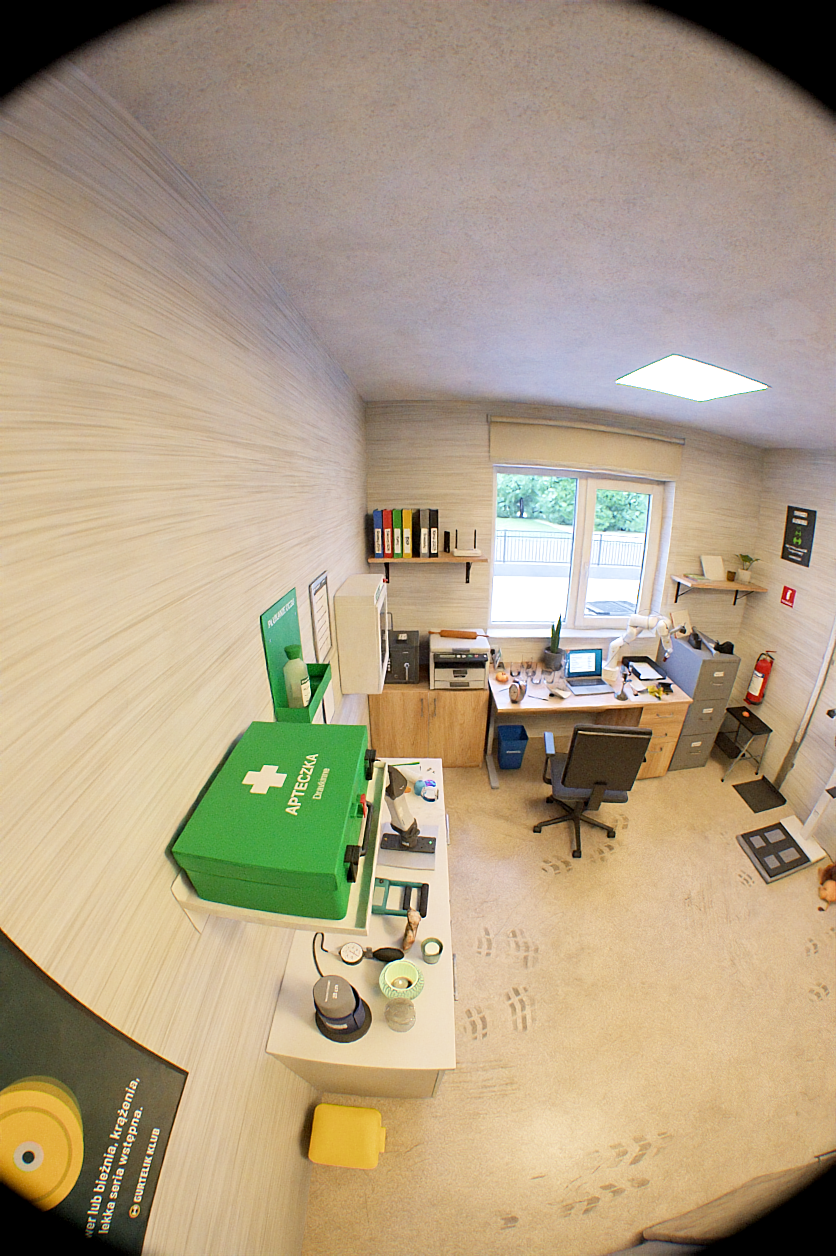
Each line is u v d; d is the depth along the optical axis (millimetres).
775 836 1891
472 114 260
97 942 309
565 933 1703
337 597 1724
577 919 1772
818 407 1106
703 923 1551
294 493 1153
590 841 2289
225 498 721
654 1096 767
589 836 2331
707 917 1578
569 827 2427
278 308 854
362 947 979
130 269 318
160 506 514
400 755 3007
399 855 1309
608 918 1742
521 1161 637
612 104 176
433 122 285
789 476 2180
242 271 618
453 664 2805
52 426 286
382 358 1603
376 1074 696
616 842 2249
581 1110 810
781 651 2453
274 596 1019
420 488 2733
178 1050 369
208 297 526
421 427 2577
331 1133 653
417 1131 816
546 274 781
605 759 1902
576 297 887
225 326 612
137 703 472
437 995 833
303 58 130
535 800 2700
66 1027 195
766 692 2619
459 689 2816
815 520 1977
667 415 2212
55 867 284
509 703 2578
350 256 729
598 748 1884
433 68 166
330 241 651
